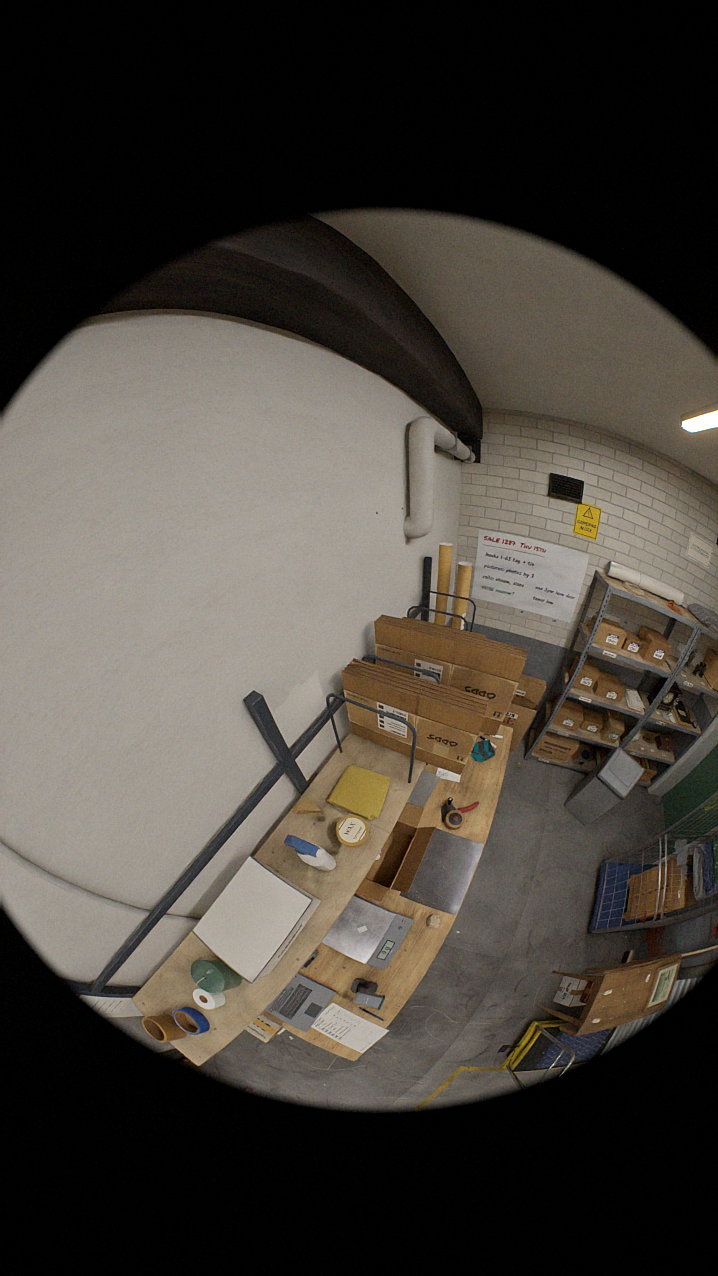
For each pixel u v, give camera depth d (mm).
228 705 470
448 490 1392
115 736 249
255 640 500
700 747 1050
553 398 712
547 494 1350
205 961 207
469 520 1763
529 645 2092
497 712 814
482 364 582
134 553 231
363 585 831
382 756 845
